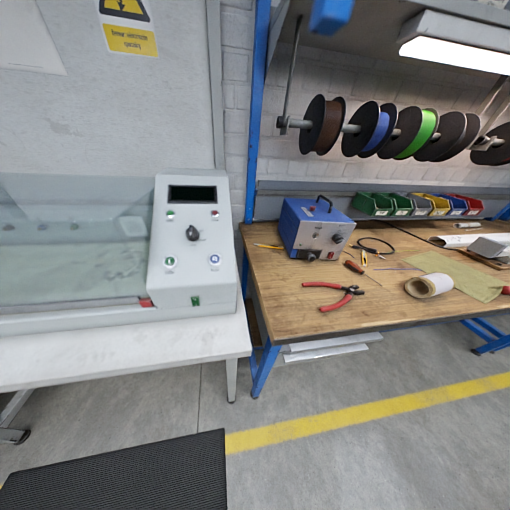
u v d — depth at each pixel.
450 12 0.370
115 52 0.469
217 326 0.439
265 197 0.795
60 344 0.380
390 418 0.932
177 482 0.717
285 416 0.914
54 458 0.753
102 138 0.581
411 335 1.365
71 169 0.623
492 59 0.439
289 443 0.832
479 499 0.727
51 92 0.497
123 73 0.495
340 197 0.856
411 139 0.554
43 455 0.759
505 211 1.176
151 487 0.703
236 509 0.674
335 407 0.958
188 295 0.389
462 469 0.794
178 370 1.066
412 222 1.049
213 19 0.451
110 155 0.615
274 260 0.620
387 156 0.634
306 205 0.657
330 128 0.501
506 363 1.220
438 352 1.260
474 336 1.390
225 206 0.447
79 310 0.385
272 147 0.729
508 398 1.041
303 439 0.846
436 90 0.689
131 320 0.416
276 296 0.473
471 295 0.520
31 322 0.365
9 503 0.655
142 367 0.361
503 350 1.302
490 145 0.702
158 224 0.404
